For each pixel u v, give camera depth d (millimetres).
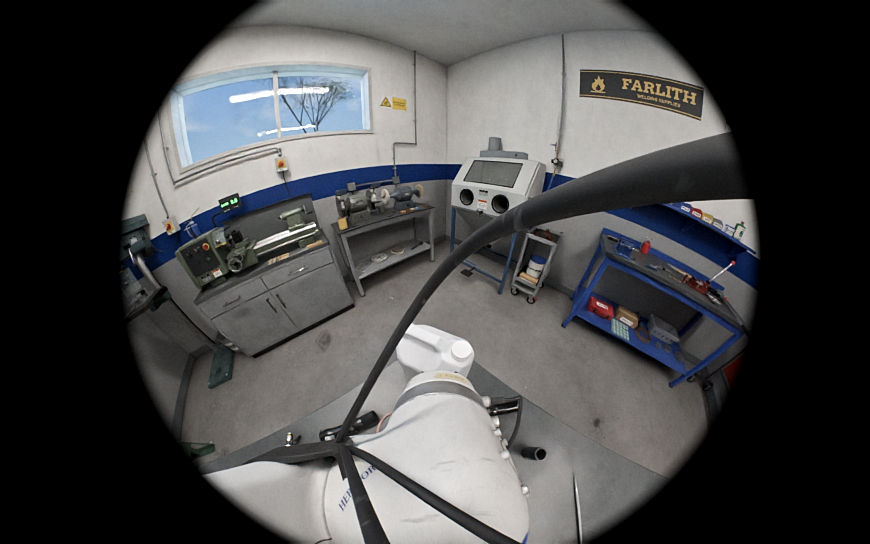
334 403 247
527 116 1200
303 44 445
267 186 919
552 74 789
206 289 577
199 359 572
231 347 768
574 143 1030
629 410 502
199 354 599
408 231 2316
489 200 1395
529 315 1469
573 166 1139
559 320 1373
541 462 145
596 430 501
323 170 1228
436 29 705
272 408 598
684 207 432
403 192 1681
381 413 247
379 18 497
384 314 1512
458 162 2096
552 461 141
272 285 887
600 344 1055
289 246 1154
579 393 760
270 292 891
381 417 240
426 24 635
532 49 727
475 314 1520
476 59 1125
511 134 1421
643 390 562
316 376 909
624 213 941
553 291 1744
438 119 1788
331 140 1140
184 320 423
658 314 830
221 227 713
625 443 334
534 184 1183
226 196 673
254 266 871
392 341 54
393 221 1622
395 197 1693
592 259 1289
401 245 2106
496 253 2206
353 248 1818
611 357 916
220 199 592
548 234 1433
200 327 638
